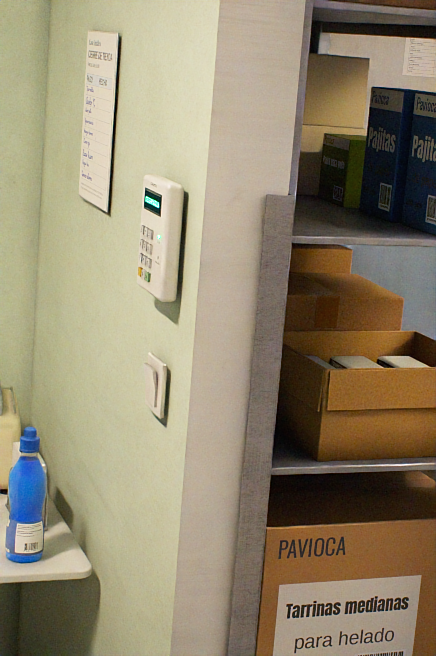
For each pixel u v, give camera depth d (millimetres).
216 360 1908
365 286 2549
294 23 1834
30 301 2937
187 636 1991
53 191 2770
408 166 2191
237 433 1944
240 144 1848
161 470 2036
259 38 1823
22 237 2900
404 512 2249
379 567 2216
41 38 2820
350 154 2371
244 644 2017
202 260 1868
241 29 1813
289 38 1837
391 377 2128
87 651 2471
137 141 2172
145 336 2122
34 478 2319
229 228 1870
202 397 1914
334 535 2174
